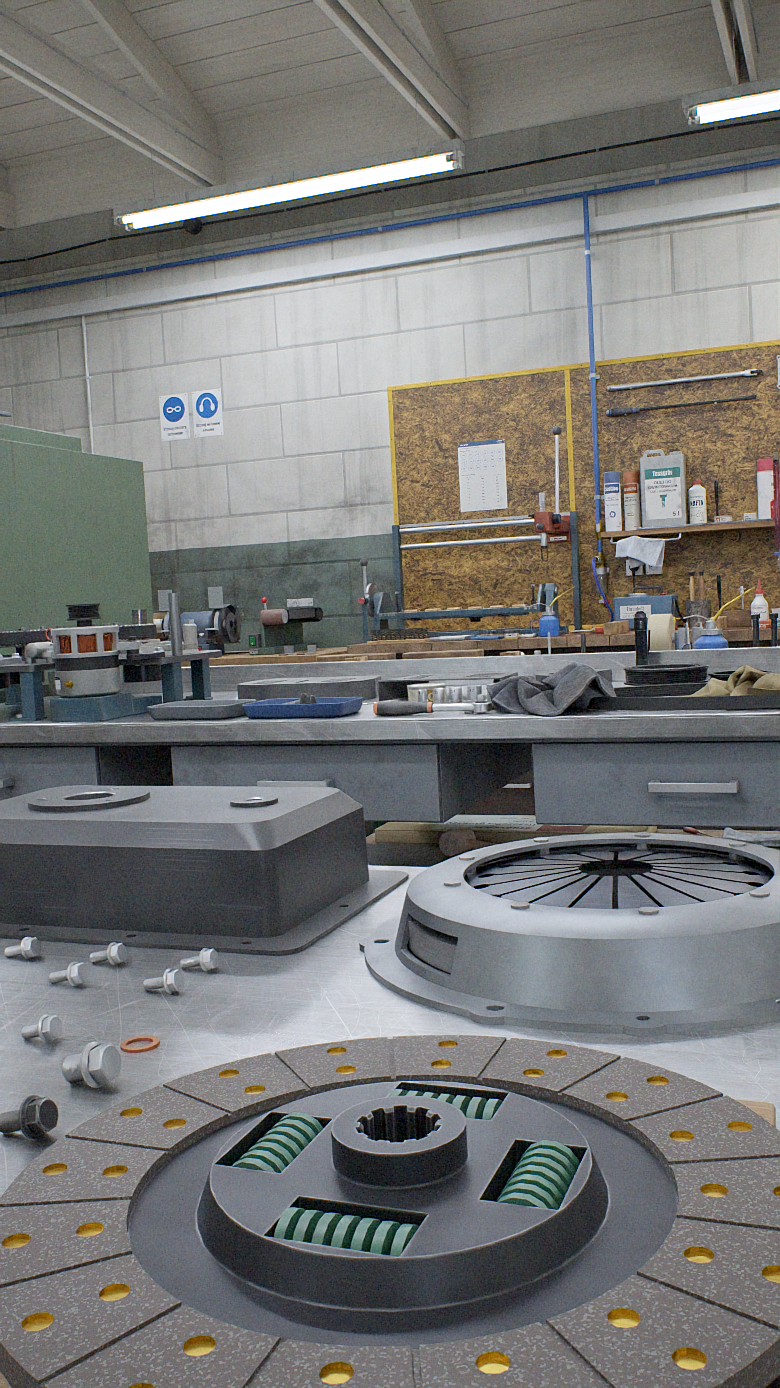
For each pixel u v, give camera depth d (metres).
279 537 5.649
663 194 4.905
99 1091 0.510
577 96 5.010
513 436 5.190
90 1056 0.510
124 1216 0.345
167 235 5.717
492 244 5.131
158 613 5.591
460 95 5.059
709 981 0.563
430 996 0.597
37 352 6.035
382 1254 0.304
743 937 0.571
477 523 5.185
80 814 0.798
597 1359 0.269
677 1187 0.347
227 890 0.728
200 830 0.741
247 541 5.710
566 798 1.890
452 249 5.194
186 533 5.822
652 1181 0.356
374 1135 0.365
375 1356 0.275
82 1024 0.595
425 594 5.394
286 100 5.425
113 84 4.759
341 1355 0.276
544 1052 0.452
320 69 5.218
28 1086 0.519
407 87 4.649
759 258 4.795
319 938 0.724
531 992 0.577
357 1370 0.270
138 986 0.651
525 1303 0.298
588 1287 0.303
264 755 2.073
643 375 4.975
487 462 5.239
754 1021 0.546
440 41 4.923
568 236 5.021
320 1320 0.295
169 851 0.741
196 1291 0.311
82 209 5.894
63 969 0.690
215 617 5.218
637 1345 0.274
